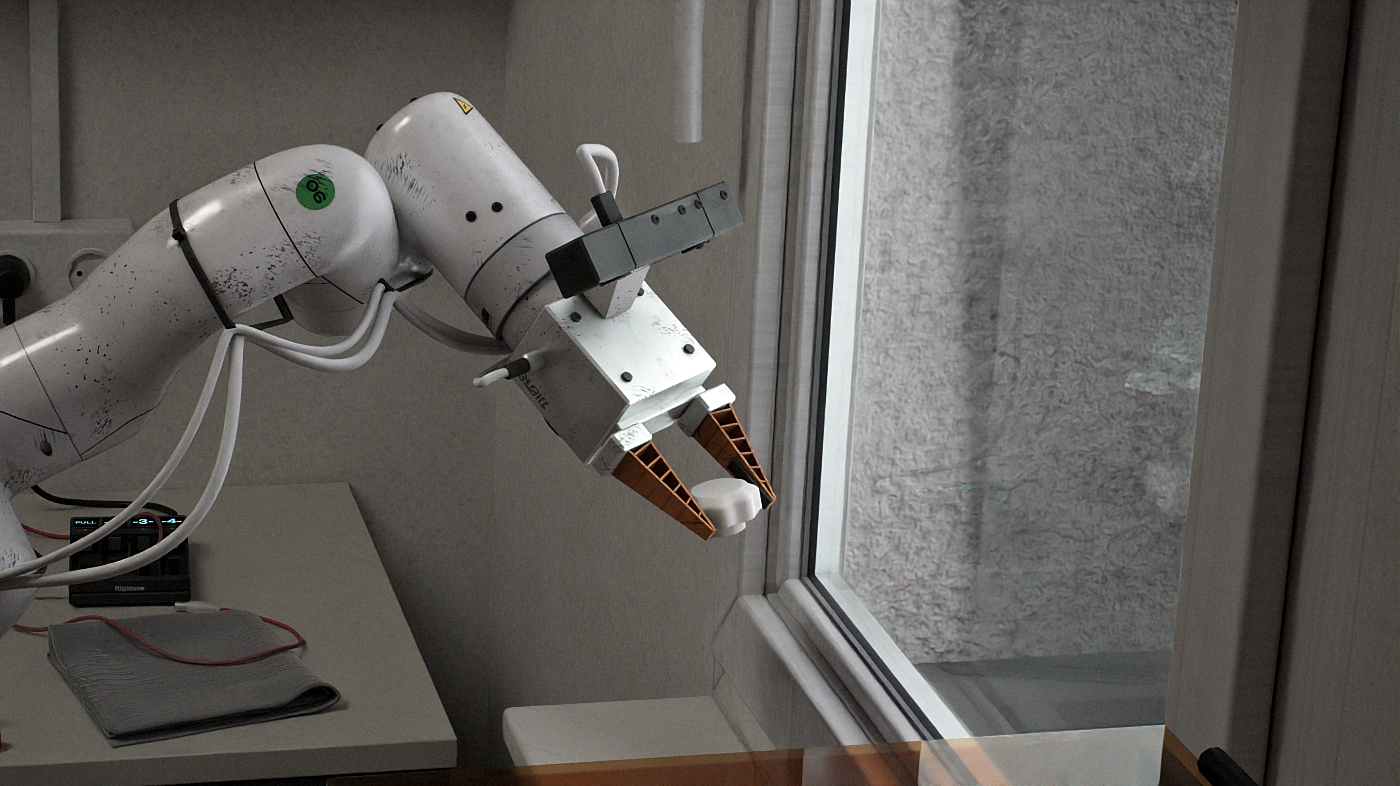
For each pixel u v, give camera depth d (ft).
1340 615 3.865
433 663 9.627
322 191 5.250
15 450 5.300
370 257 5.311
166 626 8.018
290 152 5.302
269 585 8.502
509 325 5.416
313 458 9.318
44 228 8.767
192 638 8.023
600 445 5.349
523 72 8.840
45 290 8.802
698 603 7.049
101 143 8.858
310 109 8.983
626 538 7.743
